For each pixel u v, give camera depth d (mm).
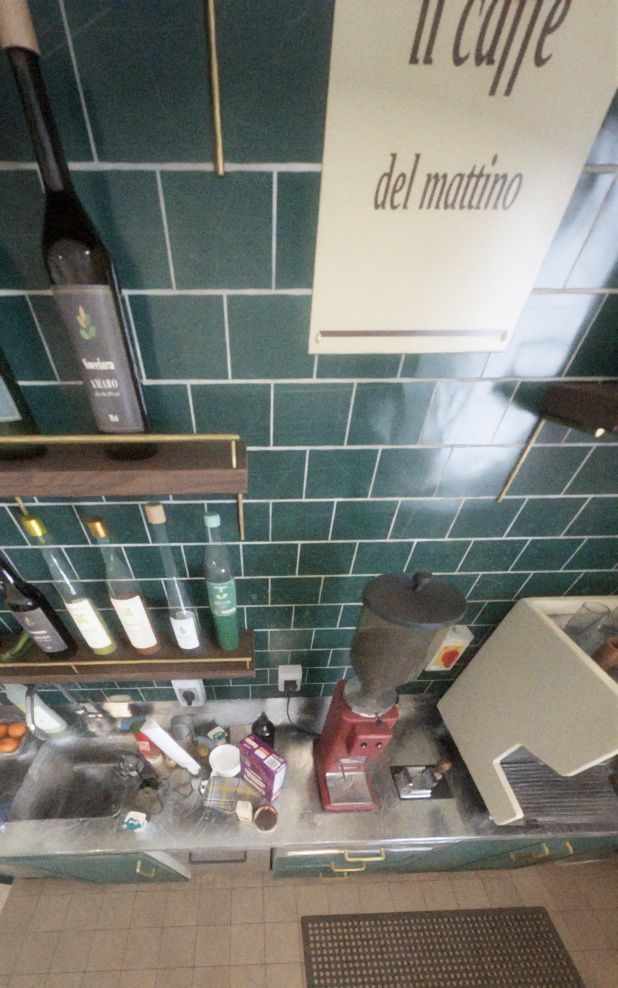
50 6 269
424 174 334
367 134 316
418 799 950
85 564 681
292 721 1146
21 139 314
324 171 331
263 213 351
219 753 997
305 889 1633
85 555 665
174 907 1584
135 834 893
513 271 387
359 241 366
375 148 322
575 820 824
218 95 297
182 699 1014
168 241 364
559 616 762
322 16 276
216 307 404
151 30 278
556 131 318
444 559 700
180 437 389
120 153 321
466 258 378
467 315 414
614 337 436
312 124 313
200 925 1538
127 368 372
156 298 396
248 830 900
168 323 413
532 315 418
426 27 279
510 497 600
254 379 458
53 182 284
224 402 477
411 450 534
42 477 414
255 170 331
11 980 1410
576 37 284
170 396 470
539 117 312
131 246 365
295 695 1102
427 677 1043
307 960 1446
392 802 951
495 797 842
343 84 297
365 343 431
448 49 286
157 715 1165
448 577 737
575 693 621
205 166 328
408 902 1595
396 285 392
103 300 328
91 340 347
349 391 472
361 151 323
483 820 916
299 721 1145
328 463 545
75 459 447
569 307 413
